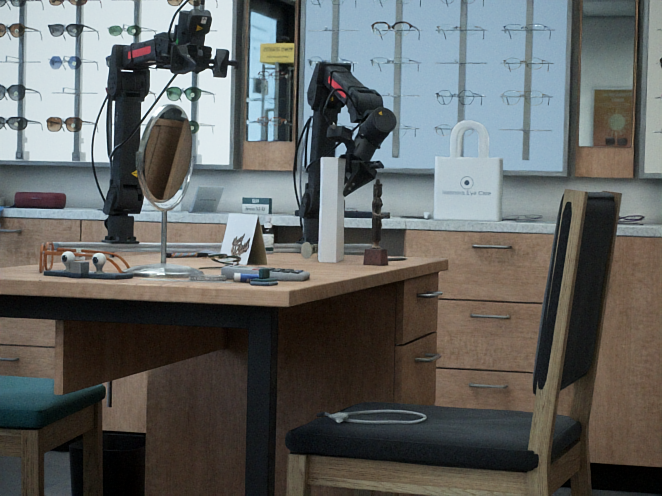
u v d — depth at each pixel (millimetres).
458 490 2711
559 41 5120
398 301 3394
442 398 4894
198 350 3311
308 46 5337
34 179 5679
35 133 5605
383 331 3402
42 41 5587
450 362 4884
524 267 4816
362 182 3561
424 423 2871
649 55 5048
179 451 3531
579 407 3024
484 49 5184
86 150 5557
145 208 5246
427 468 2728
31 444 2993
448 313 4881
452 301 4876
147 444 3551
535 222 4841
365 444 2742
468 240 4858
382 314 3402
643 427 4738
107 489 3706
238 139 5458
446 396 4891
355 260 3542
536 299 4810
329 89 3857
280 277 2691
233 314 2540
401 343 3395
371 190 5361
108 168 5605
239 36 5431
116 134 3665
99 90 5537
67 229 5200
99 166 5538
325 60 5152
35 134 5605
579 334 2822
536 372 2655
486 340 4853
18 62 5535
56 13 5570
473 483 2702
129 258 3377
